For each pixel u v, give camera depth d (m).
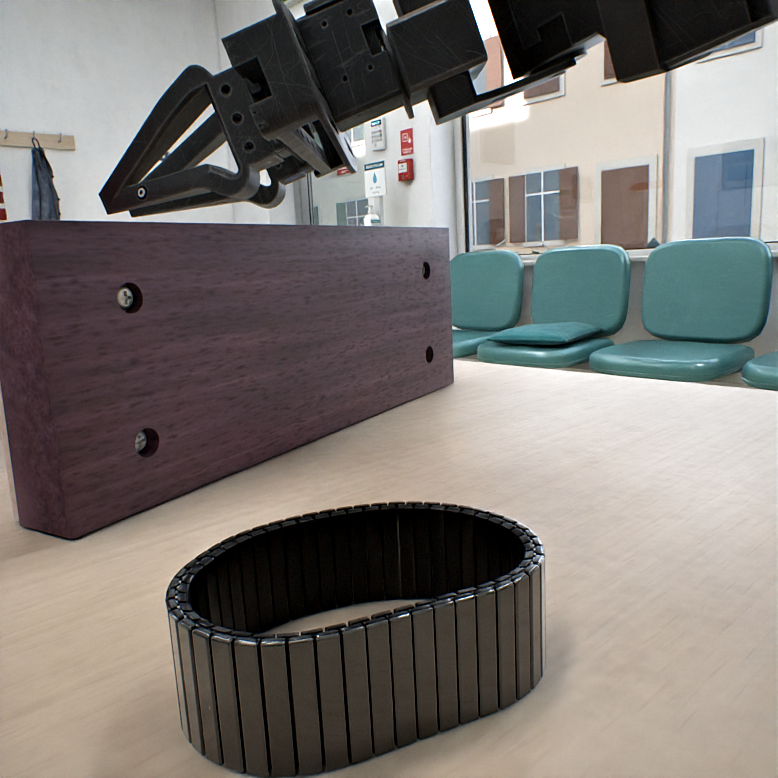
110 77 4.673
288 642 0.099
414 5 0.280
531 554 0.123
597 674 0.124
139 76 4.801
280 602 0.145
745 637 0.133
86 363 0.199
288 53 0.246
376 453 0.272
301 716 0.101
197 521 0.210
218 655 0.101
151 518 0.214
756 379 2.145
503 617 0.113
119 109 4.735
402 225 4.029
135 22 4.745
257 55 0.247
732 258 2.583
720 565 0.163
